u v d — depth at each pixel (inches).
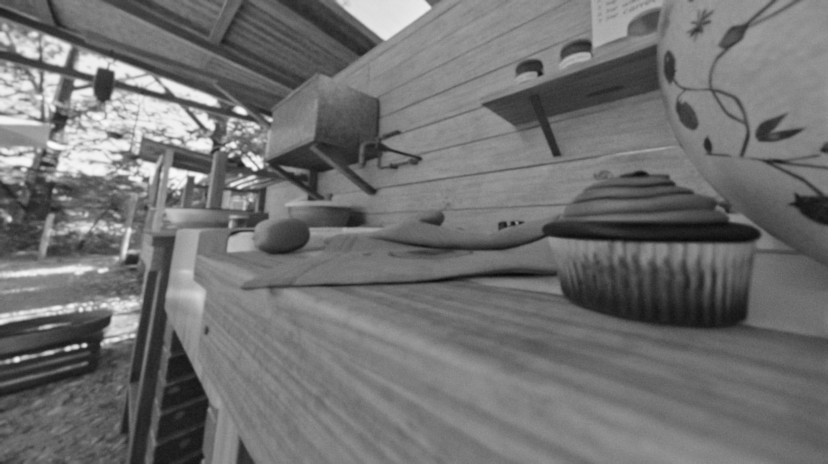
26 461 29.88
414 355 2.51
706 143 4.56
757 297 3.96
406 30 45.59
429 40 41.51
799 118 3.16
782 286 4.63
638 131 22.53
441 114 37.81
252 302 5.51
